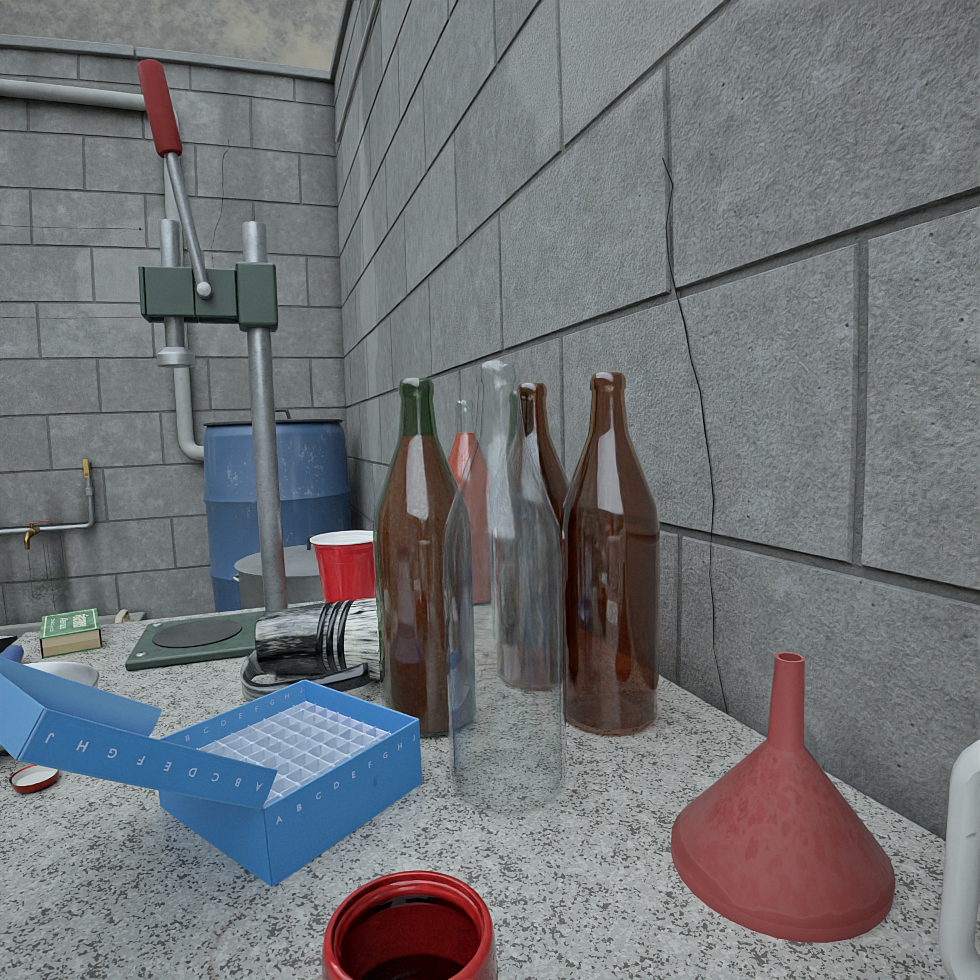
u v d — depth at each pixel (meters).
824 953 0.267
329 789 0.356
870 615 0.385
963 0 0.296
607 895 0.314
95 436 2.360
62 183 2.231
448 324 1.200
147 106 0.624
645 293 0.591
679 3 0.508
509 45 0.850
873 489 0.377
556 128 0.736
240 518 2.090
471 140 1.015
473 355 1.073
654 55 0.548
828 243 0.398
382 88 1.647
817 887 0.282
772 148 0.431
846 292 0.386
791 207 0.420
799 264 0.419
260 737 0.442
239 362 2.528
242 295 0.692
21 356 2.241
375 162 1.787
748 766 0.327
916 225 0.339
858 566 0.395
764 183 0.441
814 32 0.386
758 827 0.304
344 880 0.330
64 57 2.184
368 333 2.066
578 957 0.275
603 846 0.354
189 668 0.650
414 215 1.395
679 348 0.550
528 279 0.841
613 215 0.633
